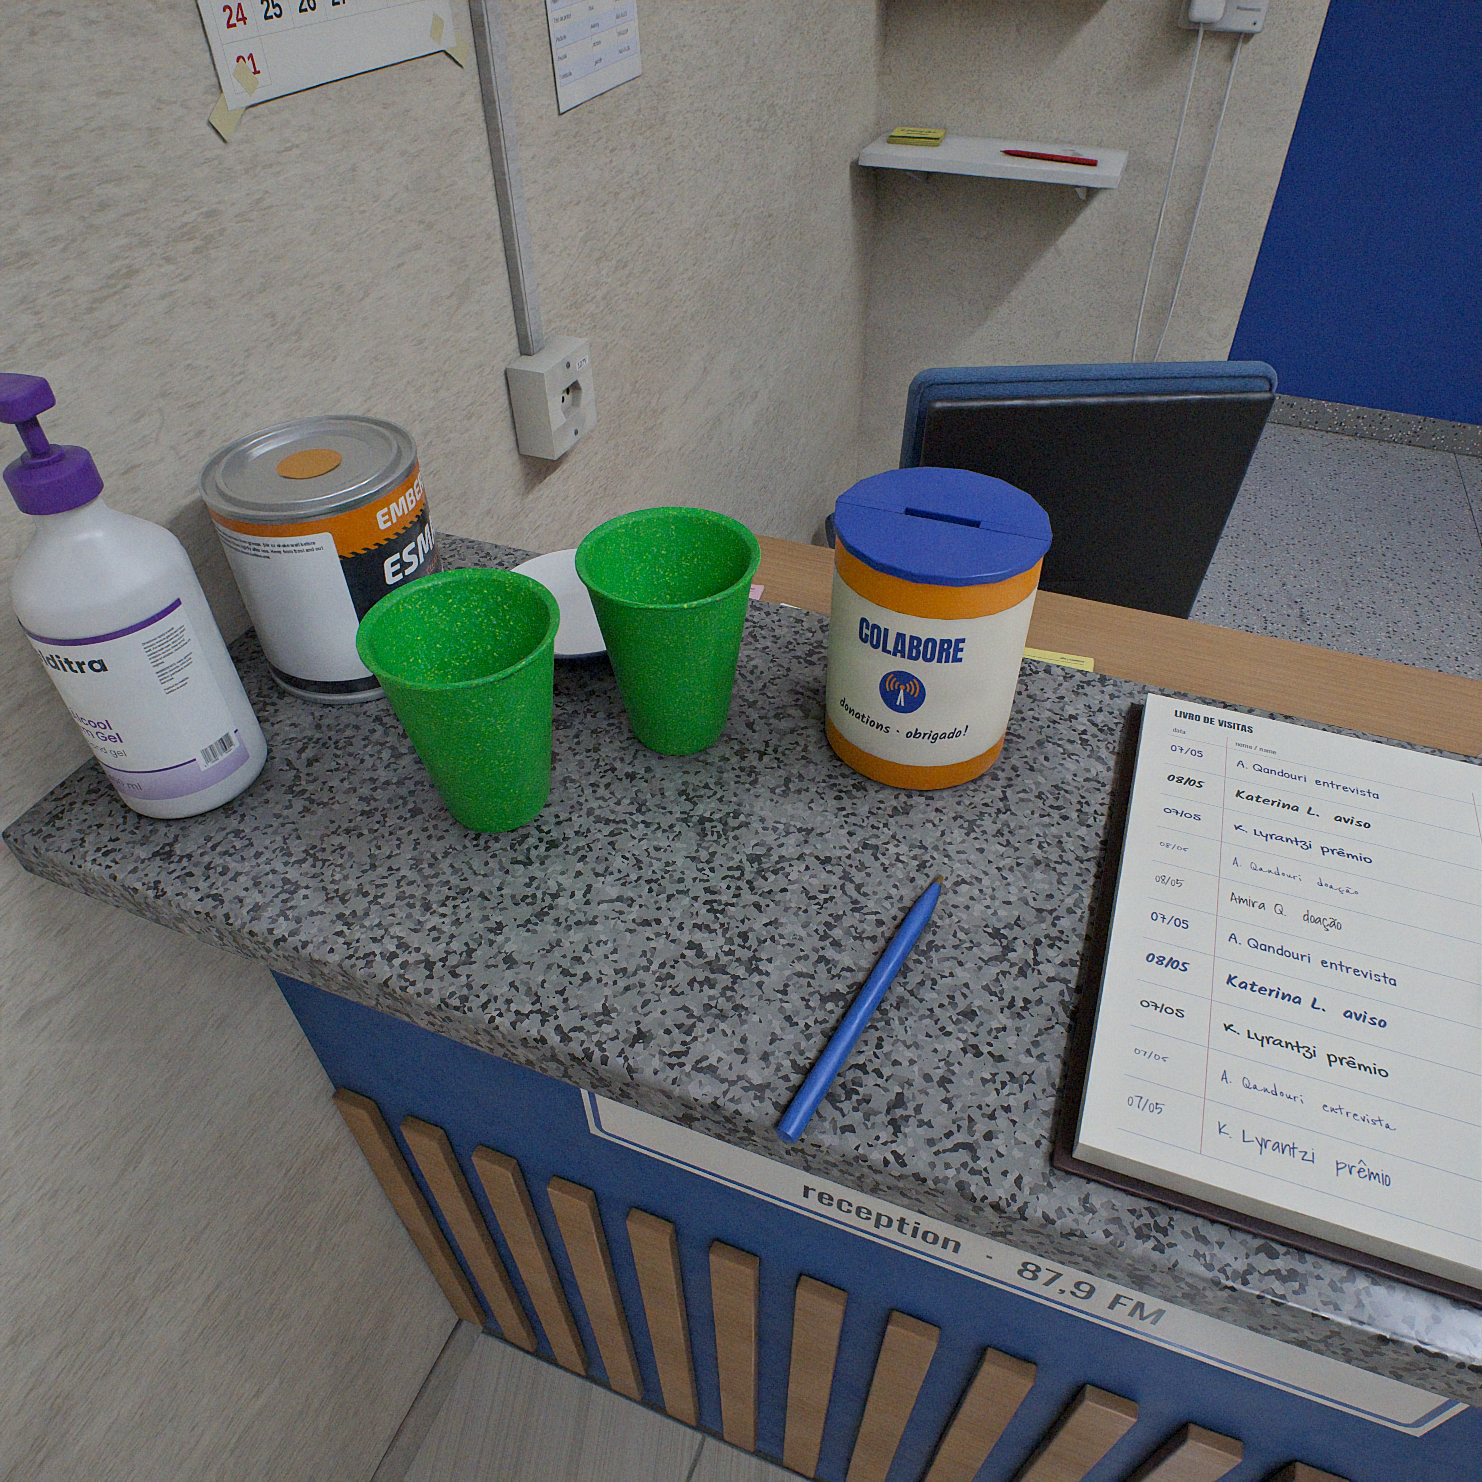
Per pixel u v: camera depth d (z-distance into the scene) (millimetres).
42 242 441
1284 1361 527
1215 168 1461
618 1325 898
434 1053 683
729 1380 881
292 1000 720
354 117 593
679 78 950
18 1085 534
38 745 501
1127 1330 569
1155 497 1222
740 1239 692
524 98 740
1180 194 1498
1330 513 2643
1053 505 1222
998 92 1502
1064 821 482
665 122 946
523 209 753
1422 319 2727
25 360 448
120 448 505
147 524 436
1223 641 981
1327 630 2261
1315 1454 587
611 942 434
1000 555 425
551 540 940
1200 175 1473
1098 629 997
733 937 435
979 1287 603
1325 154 2578
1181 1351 562
